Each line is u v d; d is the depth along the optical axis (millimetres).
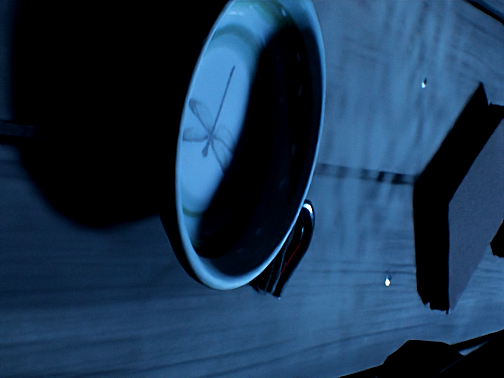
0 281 300
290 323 468
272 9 371
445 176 601
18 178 299
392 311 576
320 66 391
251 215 388
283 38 382
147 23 337
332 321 508
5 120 291
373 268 541
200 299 397
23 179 301
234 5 354
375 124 508
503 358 116
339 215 493
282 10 373
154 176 328
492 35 638
